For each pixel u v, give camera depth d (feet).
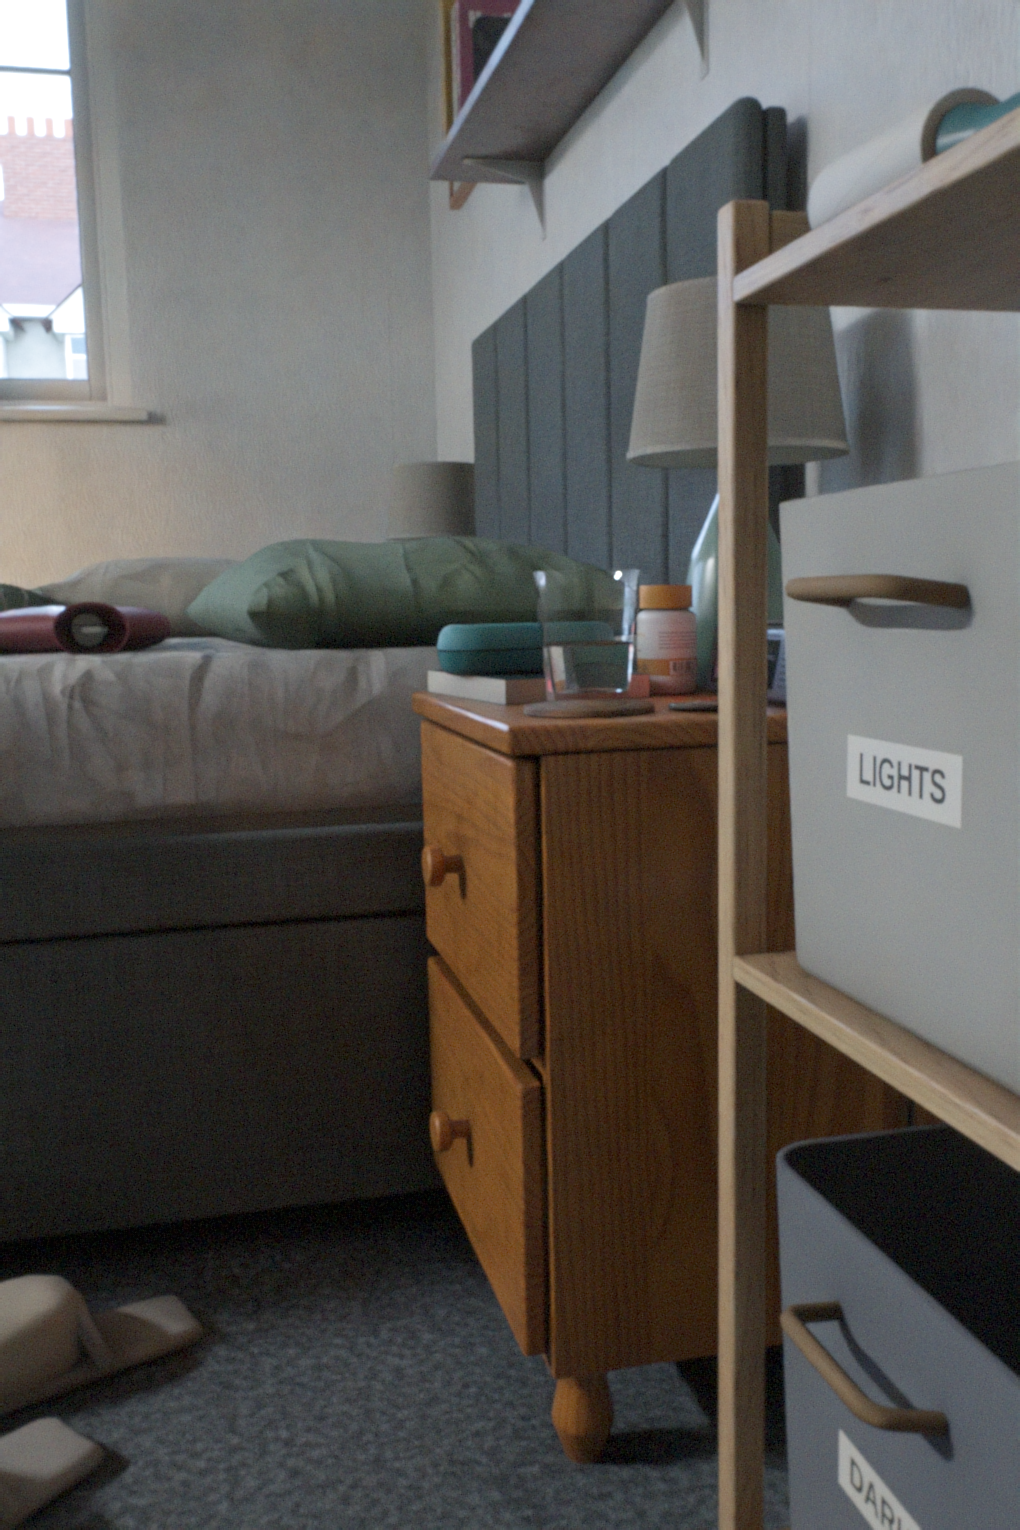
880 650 2.037
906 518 1.933
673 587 3.749
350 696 4.336
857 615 2.098
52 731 4.132
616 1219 3.181
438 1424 3.475
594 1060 3.117
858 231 1.942
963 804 1.851
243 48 10.025
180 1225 4.624
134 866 4.135
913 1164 2.632
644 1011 3.131
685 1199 3.217
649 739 3.036
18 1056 4.125
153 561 6.726
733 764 2.500
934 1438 2.001
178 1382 3.688
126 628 4.549
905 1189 2.633
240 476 10.402
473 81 6.731
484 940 3.389
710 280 3.720
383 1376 3.696
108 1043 4.184
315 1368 3.742
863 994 2.184
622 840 3.065
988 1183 2.676
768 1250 3.287
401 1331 3.922
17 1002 4.105
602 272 5.677
